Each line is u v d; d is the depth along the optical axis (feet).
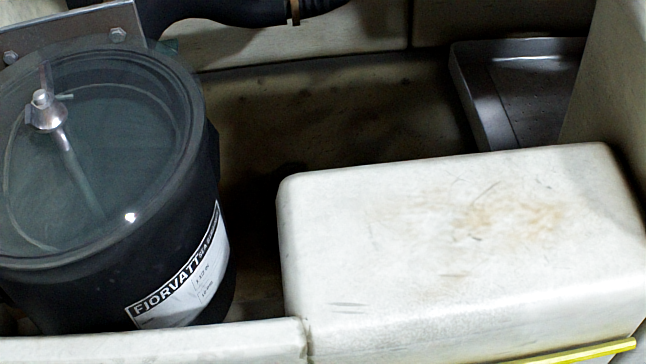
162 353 0.919
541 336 0.996
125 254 0.923
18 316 1.957
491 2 2.961
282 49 3.095
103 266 0.912
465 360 1.029
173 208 0.956
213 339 0.930
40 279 0.890
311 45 3.094
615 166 1.093
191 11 1.778
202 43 3.005
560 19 3.066
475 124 2.740
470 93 2.789
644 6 0.991
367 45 3.128
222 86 3.118
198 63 3.102
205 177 1.083
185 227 1.036
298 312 0.959
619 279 0.949
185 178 0.962
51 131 0.965
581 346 1.073
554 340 1.022
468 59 3.110
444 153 2.772
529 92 2.952
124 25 1.269
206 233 1.116
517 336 0.979
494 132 2.815
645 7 0.989
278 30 2.998
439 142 2.813
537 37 3.161
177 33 2.935
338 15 2.962
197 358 0.918
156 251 0.991
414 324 0.936
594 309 0.953
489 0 2.950
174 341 0.929
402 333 0.935
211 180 1.138
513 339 0.986
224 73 3.179
